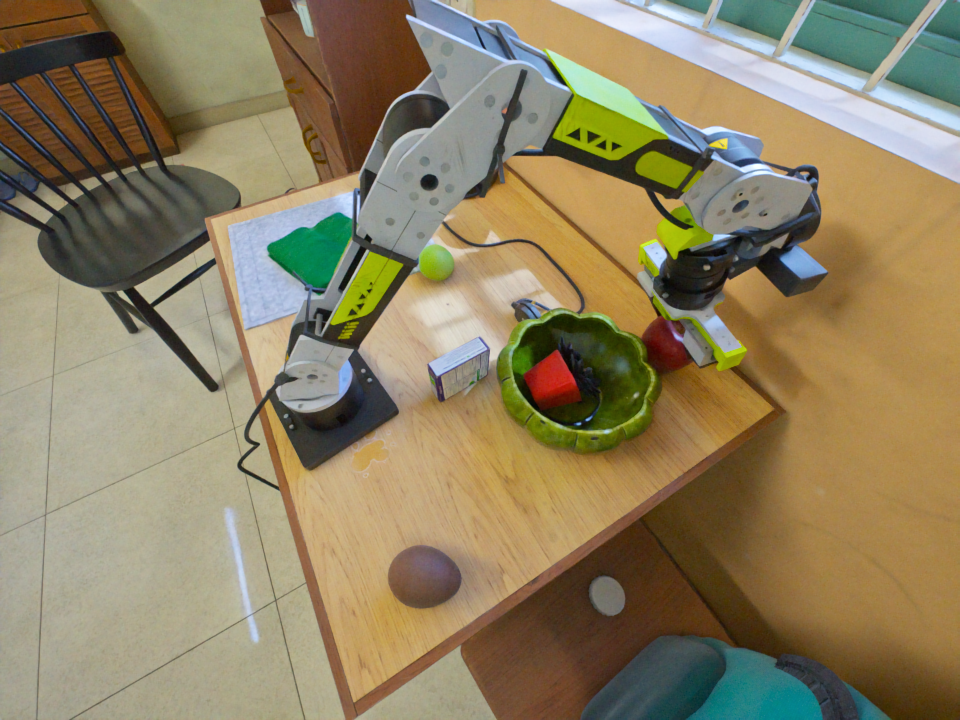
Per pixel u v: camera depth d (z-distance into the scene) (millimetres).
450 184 238
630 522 446
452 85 195
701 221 299
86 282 997
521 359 537
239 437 1298
